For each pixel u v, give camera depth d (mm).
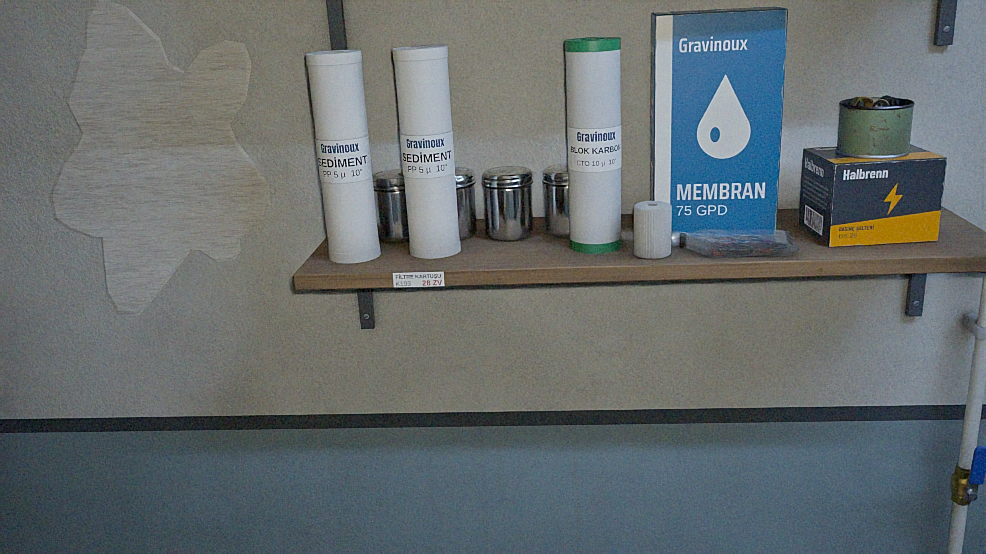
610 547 1388
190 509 1416
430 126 1010
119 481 1408
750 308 1245
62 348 1337
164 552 1447
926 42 1115
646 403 1303
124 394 1356
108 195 1251
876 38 1117
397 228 1115
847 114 1009
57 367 1348
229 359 1325
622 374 1290
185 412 1359
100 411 1368
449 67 1164
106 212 1259
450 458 1355
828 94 1143
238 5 1156
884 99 1047
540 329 1276
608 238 1041
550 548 1395
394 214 1109
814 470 1320
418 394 1323
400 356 1304
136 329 1318
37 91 1211
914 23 1108
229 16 1161
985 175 1163
